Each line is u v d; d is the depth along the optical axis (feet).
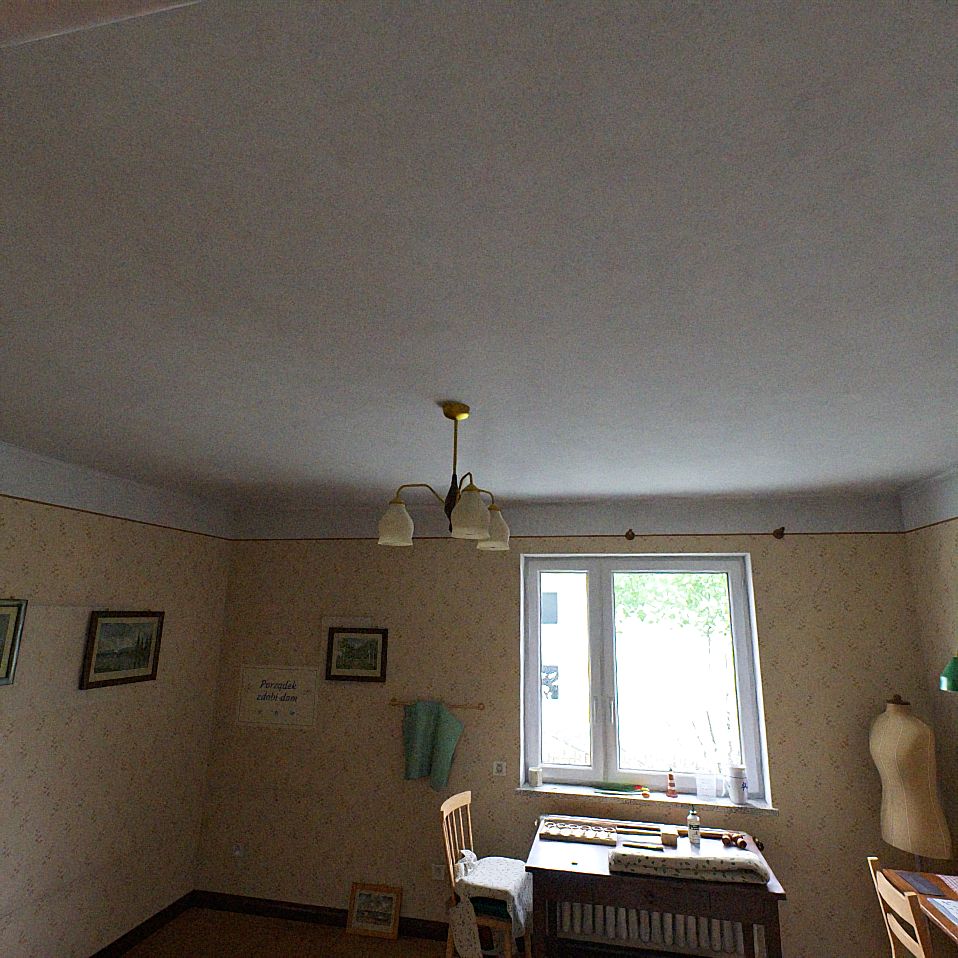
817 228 3.742
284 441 8.682
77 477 10.305
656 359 5.695
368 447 8.928
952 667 8.524
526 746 12.472
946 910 7.671
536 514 12.962
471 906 9.451
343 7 2.419
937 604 10.305
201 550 13.349
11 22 0.504
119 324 5.167
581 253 4.042
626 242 3.915
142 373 6.242
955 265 4.109
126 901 11.019
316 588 13.679
